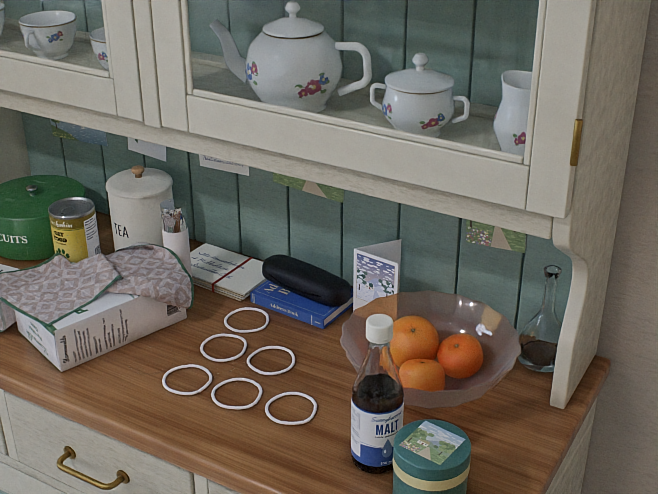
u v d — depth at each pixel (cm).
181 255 147.9
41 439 137.8
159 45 119.7
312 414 124.4
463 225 138.1
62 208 155.1
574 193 101.7
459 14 124.6
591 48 94.0
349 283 153.8
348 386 130.5
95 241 156.8
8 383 132.4
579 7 90.9
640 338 134.9
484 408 126.1
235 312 146.8
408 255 145.4
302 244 155.4
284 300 146.8
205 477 118.2
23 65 134.1
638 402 139.4
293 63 119.0
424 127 114.6
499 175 103.1
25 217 157.7
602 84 100.5
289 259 150.1
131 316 138.1
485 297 141.5
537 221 105.3
